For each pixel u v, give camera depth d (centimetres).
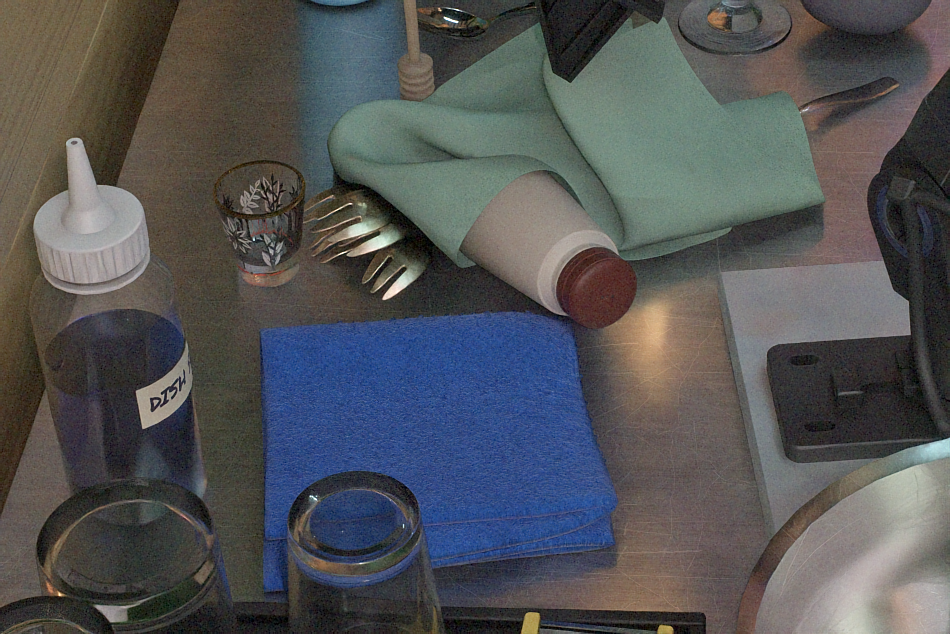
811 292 124.1
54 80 131.7
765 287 124.6
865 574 102.6
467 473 114.5
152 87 143.6
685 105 131.3
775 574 97.3
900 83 140.4
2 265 123.4
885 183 109.7
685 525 114.3
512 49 144.6
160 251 131.8
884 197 110.2
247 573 113.2
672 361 123.1
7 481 125.7
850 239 129.8
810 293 124.1
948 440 101.9
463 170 125.7
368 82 143.0
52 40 131.1
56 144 132.8
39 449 120.3
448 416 117.8
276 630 109.9
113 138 144.8
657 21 118.2
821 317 122.6
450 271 129.3
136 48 149.6
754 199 128.6
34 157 128.4
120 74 146.0
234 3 150.1
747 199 128.5
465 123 130.5
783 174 129.8
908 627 103.5
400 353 120.5
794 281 124.8
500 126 130.5
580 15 124.7
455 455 115.6
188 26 148.4
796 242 129.8
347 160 129.3
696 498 115.6
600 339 124.6
